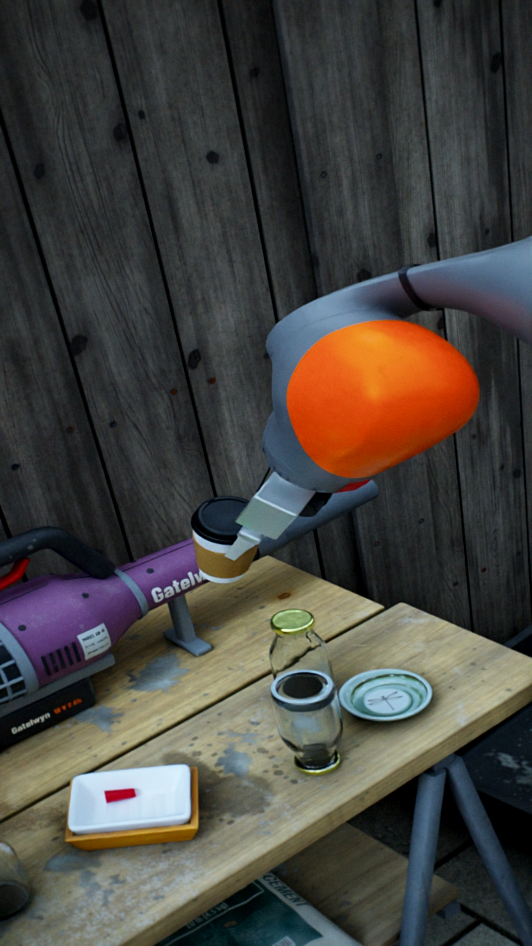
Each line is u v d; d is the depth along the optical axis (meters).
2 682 1.460
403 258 1.843
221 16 1.525
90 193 1.510
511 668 1.593
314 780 1.457
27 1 1.369
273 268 1.725
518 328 0.993
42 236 1.494
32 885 1.361
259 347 1.769
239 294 1.709
